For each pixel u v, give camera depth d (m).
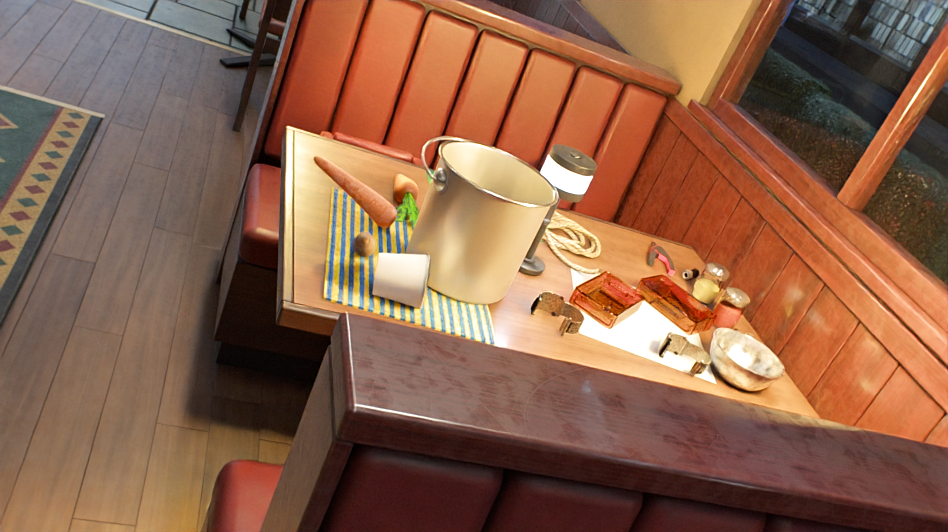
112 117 3.320
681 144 2.548
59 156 2.920
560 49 2.488
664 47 2.796
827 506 0.918
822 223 1.913
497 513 0.852
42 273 2.385
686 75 2.627
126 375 2.183
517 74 2.510
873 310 1.718
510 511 0.843
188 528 1.868
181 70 3.973
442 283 1.568
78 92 3.382
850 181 1.922
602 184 2.734
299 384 2.422
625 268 2.056
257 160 2.488
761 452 0.931
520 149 2.615
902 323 1.660
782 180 2.110
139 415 2.087
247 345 2.300
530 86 2.533
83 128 3.146
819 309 1.867
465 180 1.478
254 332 2.283
